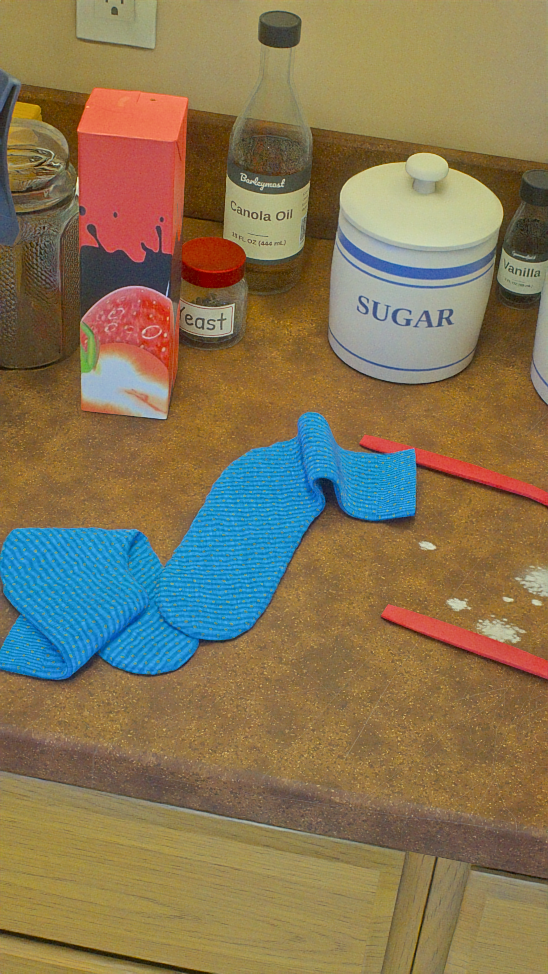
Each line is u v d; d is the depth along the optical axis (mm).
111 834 981
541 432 1179
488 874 946
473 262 1153
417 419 1181
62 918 1052
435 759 923
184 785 917
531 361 1226
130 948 1059
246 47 1295
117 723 928
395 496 1093
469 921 974
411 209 1145
